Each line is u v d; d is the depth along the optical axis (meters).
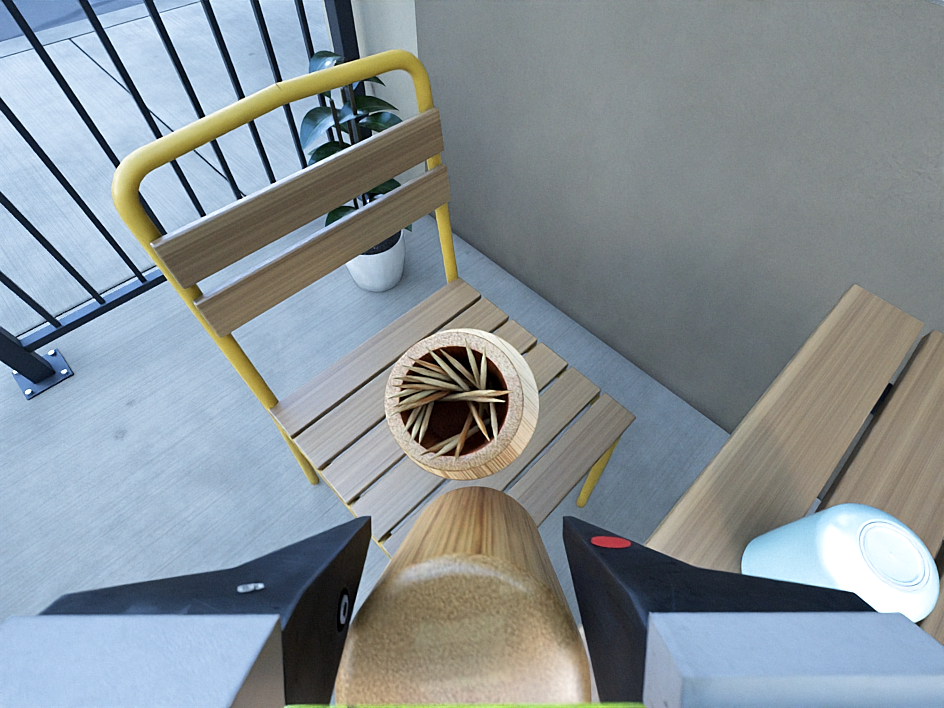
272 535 1.044
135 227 0.471
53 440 1.142
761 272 0.905
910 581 0.263
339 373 0.756
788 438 0.423
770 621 0.067
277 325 1.358
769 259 0.879
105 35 0.923
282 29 2.358
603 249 1.159
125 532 1.035
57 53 2.140
